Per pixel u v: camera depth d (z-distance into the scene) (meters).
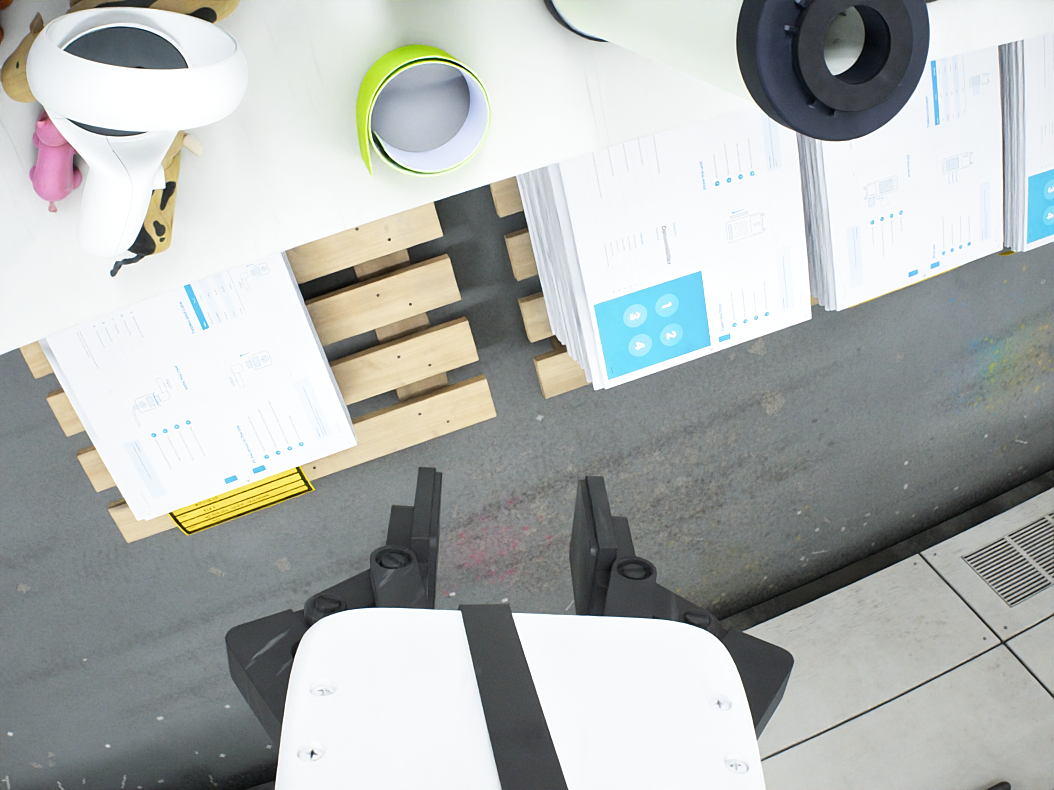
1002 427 2.090
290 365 1.247
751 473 1.919
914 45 0.313
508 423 1.699
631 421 1.772
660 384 1.750
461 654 0.203
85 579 1.608
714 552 1.997
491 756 0.174
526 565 1.867
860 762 1.616
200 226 0.516
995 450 2.120
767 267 1.291
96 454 1.354
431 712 0.184
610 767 0.174
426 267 1.366
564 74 0.533
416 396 1.481
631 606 0.237
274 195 0.520
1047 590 1.820
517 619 0.218
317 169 0.520
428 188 0.544
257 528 1.658
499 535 1.813
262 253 0.534
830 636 1.884
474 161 0.543
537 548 1.854
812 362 1.828
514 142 0.545
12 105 0.453
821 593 2.054
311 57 0.490
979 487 2.165
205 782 1.926
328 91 0.501
